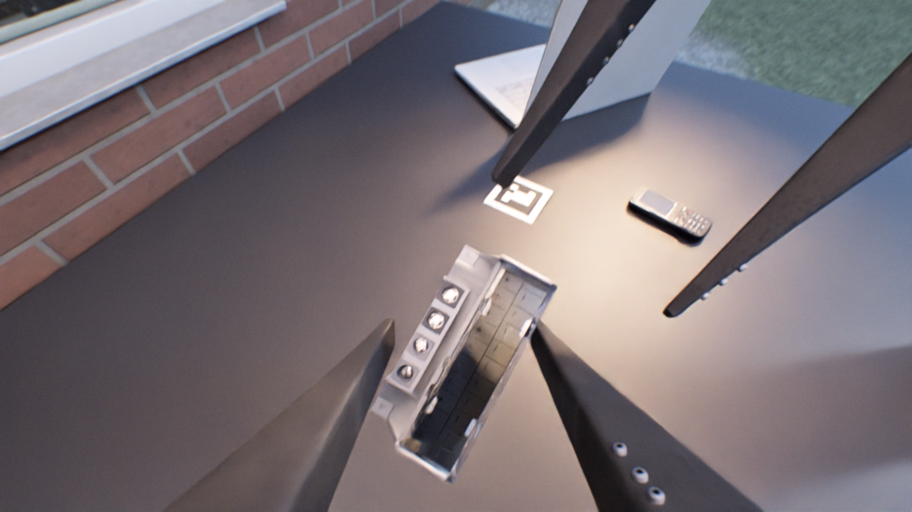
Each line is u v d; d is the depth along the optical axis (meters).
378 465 0.402
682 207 0.624
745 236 0.114
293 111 0.760
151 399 0.432
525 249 0.580
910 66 0.101
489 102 0.785
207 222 0.585
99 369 0.449
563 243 0.590
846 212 0.656
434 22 1.016
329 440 0.089
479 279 0.170
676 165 0.710
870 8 3.522
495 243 0.584
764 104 0.846
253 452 0.082
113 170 0.613
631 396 0.456
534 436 0.425
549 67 0.630
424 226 0.598
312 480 0.078
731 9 3.376
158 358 0.459
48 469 0.388
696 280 0.119
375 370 0.135
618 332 0.505
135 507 0.373
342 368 0.122
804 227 0.631
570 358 0.128
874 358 0.498
